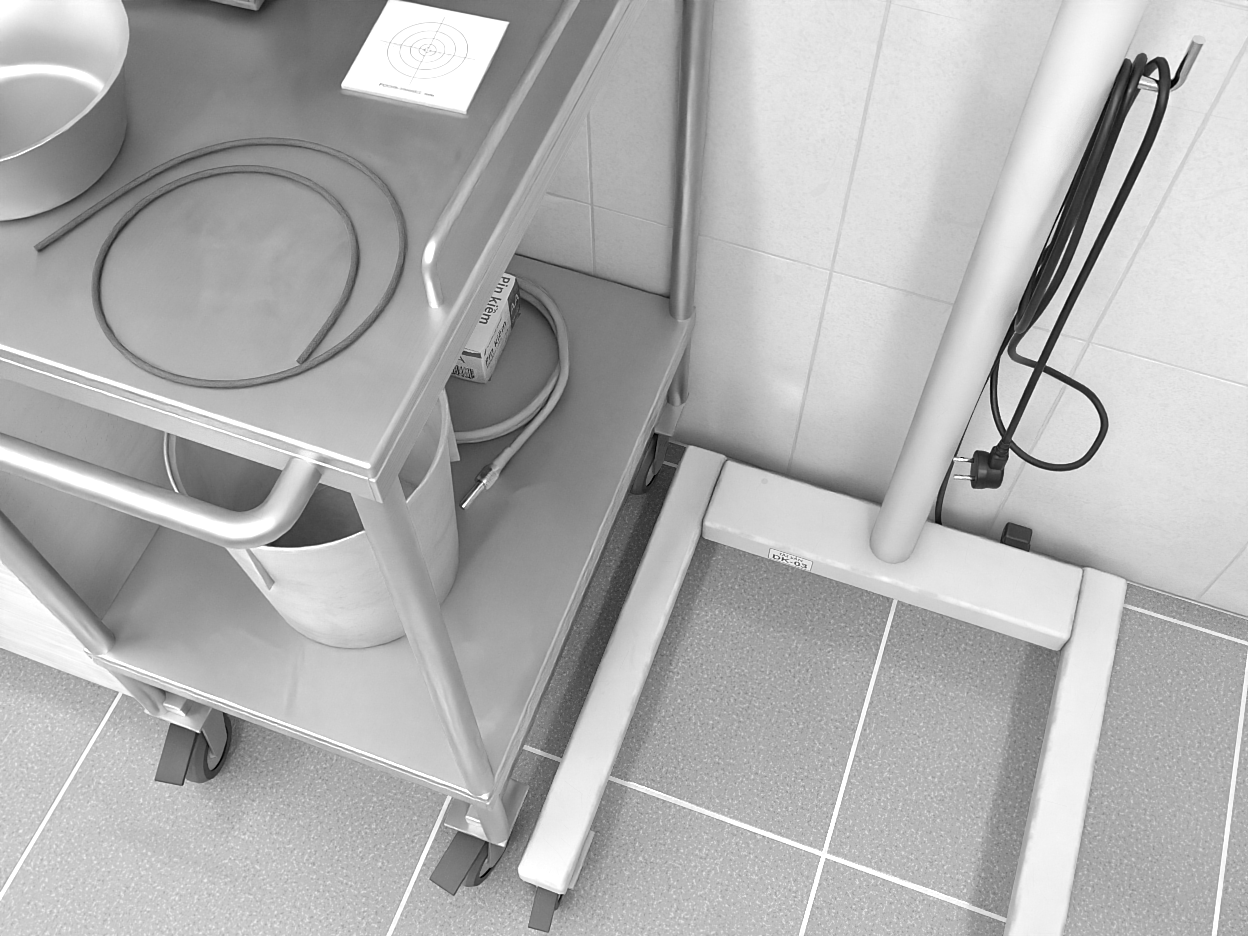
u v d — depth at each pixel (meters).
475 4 0.751
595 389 1.286
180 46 0.734
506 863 1.343
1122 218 1.053
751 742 1.408
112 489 0.603
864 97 1.042
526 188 0.685
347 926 1.311
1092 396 1.162
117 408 0.637
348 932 1.308
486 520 1.210
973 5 0.935
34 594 1.033
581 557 1.190
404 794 1.380
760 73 1.059
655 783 1.386
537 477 1.234
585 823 1.250
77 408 1.074
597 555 1.222
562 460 1.244
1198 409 1.214
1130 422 1.265
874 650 1.463
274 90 0.716
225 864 1.343
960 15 0.946
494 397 1.281
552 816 1.253
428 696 1.122
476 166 0.635
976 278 0.974
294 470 0.608
